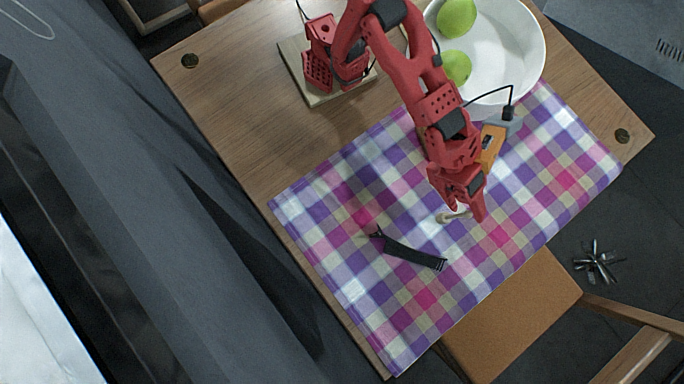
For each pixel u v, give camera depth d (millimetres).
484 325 759
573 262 1278
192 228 498
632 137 563
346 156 519
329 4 569
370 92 544
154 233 377
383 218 505
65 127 358
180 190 572
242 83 531
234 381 318
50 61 443
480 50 565
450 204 435
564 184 535
